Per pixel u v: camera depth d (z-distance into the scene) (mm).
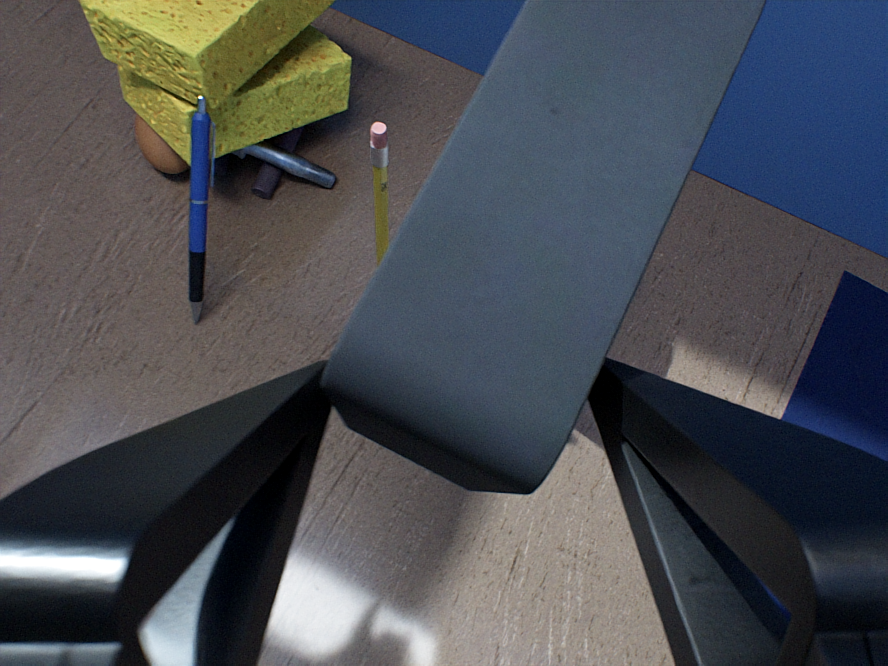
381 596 401
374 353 116
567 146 126
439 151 527
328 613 395
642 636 403
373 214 501
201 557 112
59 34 544
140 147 478
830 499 77
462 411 116
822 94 437
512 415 115
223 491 94
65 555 71
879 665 67
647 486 120
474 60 550
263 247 484
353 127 530
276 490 121
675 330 482
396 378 116
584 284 121
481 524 421
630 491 124
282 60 456
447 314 118
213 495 91
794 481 82
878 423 465
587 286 121
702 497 94
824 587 69
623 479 127
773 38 422
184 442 98
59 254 470
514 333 118
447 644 393
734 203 528
